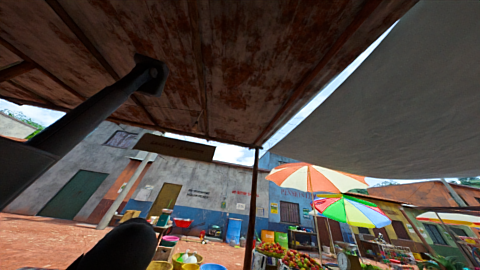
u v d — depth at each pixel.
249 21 0.737
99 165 6.115
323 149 1.688
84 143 6.559
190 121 1.950
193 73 1.137
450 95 0.886
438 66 0.775
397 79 0.862
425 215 3.985
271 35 0.785
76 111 0.268
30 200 4.965
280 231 5.862
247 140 2.281
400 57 0.779
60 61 1.221
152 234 0.273
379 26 0.679
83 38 0.917
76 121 0.261
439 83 0.839
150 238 0.262
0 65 1.385
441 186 9.669
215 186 6.447
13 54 1.223
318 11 0.656
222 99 1.384
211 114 1.702
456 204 8.932
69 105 2.029
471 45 0.689
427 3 0.628
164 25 0.821
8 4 0.829
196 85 1.259
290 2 0.640
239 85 1.171
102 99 0.302
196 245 4.094
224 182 6.632
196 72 1.104
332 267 1.771
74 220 4.882
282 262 2.044
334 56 0.845
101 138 6.871
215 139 2.159
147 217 5.292
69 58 1.168
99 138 6.851
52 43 1.049
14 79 1.604
